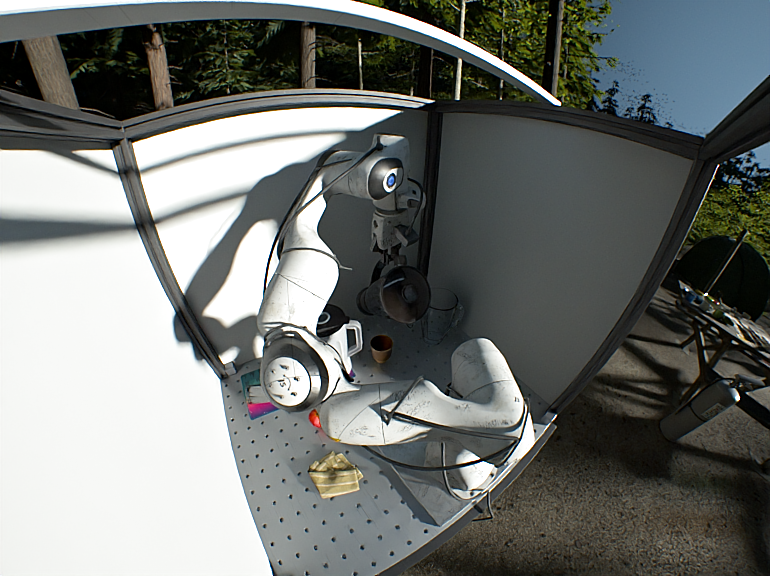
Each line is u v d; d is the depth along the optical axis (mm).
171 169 394
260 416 649
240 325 738
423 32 182
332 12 134
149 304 389
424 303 653
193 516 214
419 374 832
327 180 457
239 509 362
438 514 435
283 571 293
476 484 460
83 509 75
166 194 415
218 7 88
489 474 510
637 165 302
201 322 640
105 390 176
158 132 327
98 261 223
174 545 143
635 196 331
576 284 533
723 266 1589
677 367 1400
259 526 374
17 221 82
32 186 97
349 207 763
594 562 501
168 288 499
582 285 517
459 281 942
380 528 414
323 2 121
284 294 358
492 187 671
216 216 532
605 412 1227
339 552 354
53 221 130
